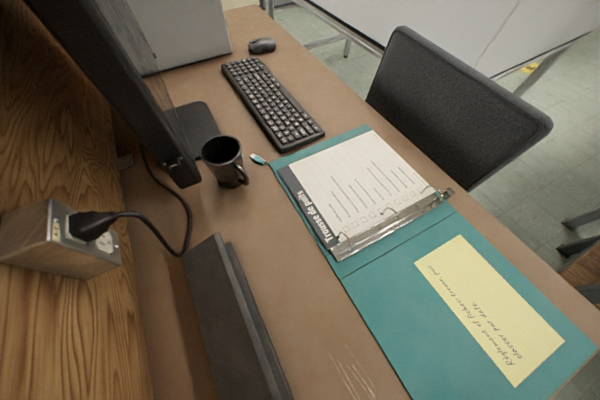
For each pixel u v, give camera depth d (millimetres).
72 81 487
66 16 172
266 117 570
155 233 301
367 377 316
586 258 915
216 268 330
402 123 615
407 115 590
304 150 539
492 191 1346
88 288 282
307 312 360
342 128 582
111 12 236
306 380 315
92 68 203
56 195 299
